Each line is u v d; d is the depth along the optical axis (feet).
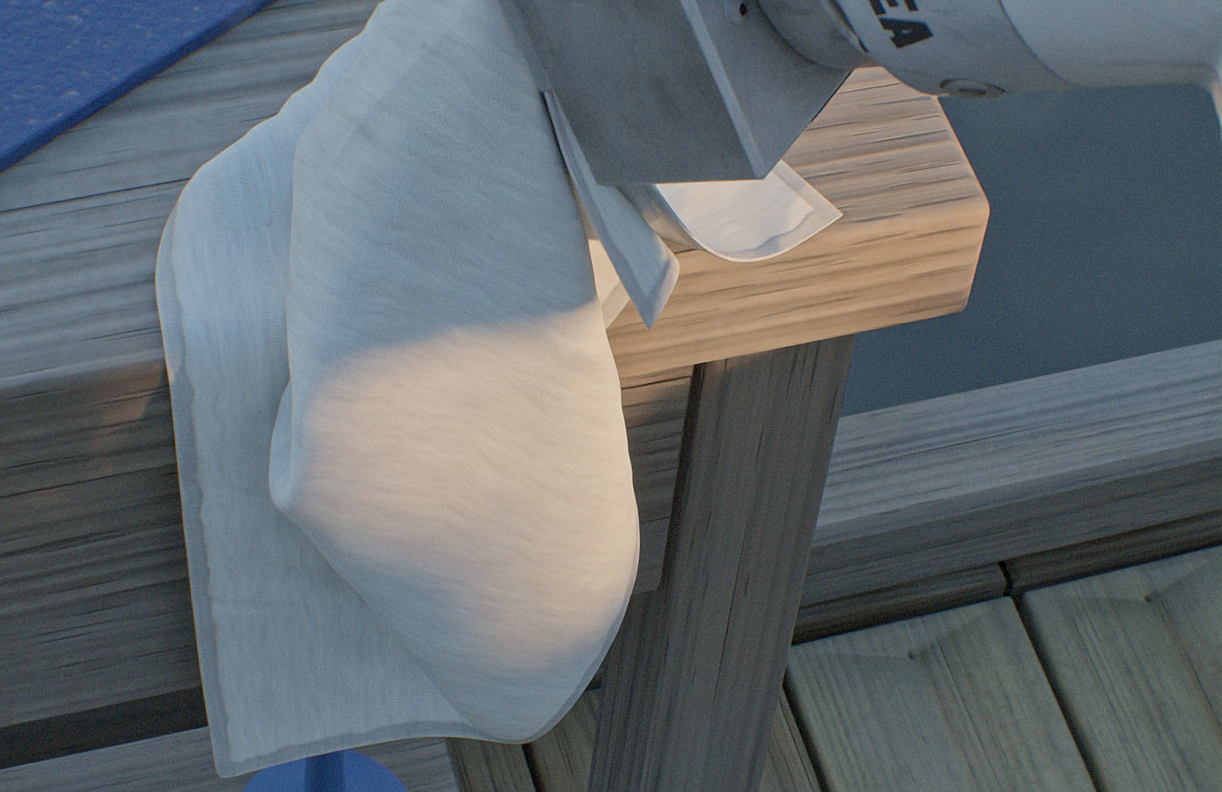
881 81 2.303
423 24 1.925
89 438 2.073
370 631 2.362
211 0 2.259
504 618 2.186
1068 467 5.419
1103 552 5.594
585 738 5.186
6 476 2.073
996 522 5.412
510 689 2.263
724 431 2.429
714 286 2.182
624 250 1.988
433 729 2.434
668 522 2.517
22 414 2.029
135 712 4.951
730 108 1.624
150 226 2.118
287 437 2.075
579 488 2.118
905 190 2.224
